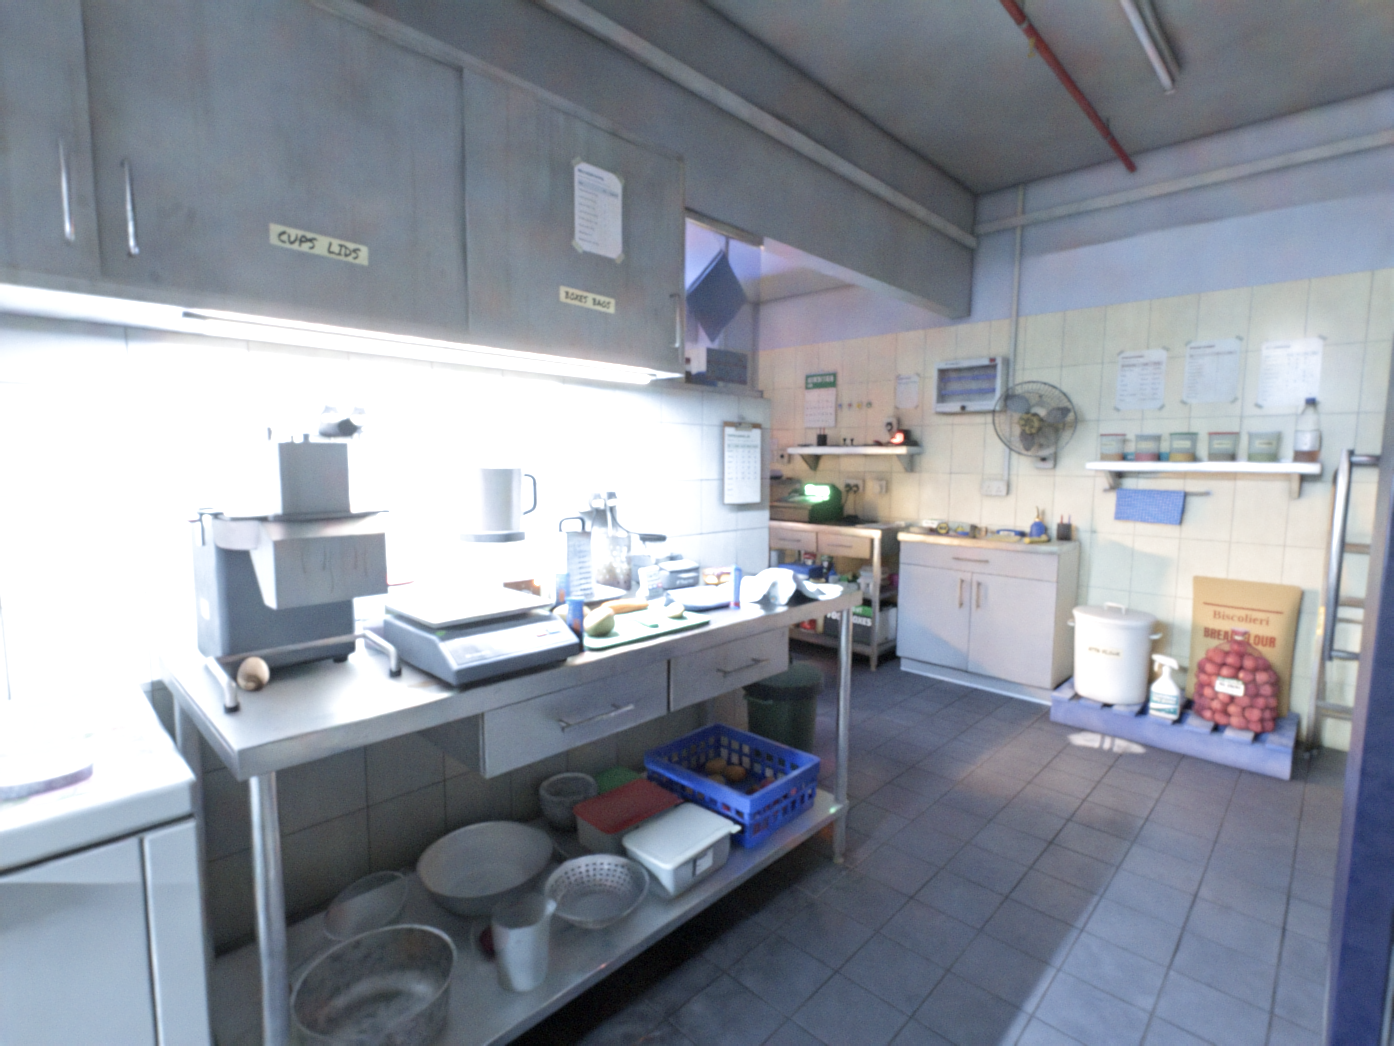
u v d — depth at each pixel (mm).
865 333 4535
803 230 2806
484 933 1479
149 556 1348
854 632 4299
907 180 3389
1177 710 3009
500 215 1539
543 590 1629
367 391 1621
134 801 857
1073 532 3735
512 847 1807
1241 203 3150
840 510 4627
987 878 2079
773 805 2036
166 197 1126
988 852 2217
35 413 1217
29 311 1171
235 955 1460
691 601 1748
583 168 1689
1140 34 2341
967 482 4124
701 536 2501
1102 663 3205
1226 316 3215
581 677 1324
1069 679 3798
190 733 1358
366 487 1637
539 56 1881
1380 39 2479
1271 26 2411
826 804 2122
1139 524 3516
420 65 1404
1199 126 3132
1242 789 2661
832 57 2620
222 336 1403
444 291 1476
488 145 1506
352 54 1311
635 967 1703
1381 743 949
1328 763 2899
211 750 1448
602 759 2237
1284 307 3070
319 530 1048
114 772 907
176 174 1133
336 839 1647
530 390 1939
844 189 2998
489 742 1196
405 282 1415
